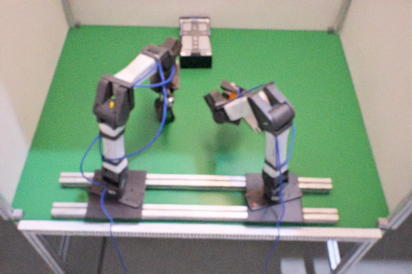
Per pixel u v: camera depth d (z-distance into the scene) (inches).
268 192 55.61
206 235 57.26
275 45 79.32
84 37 79.79
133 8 78.82
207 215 55.88
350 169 62.61
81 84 72.29
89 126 66.73
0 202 52.65
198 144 64.94
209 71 74.77
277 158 50.19
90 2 77.90
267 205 56.24
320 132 66.79
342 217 57.80
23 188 59.71
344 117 68.77
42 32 68.06
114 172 52.99
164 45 52.81
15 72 58.53
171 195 59.43
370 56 66.24
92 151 63.80
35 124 66.07
